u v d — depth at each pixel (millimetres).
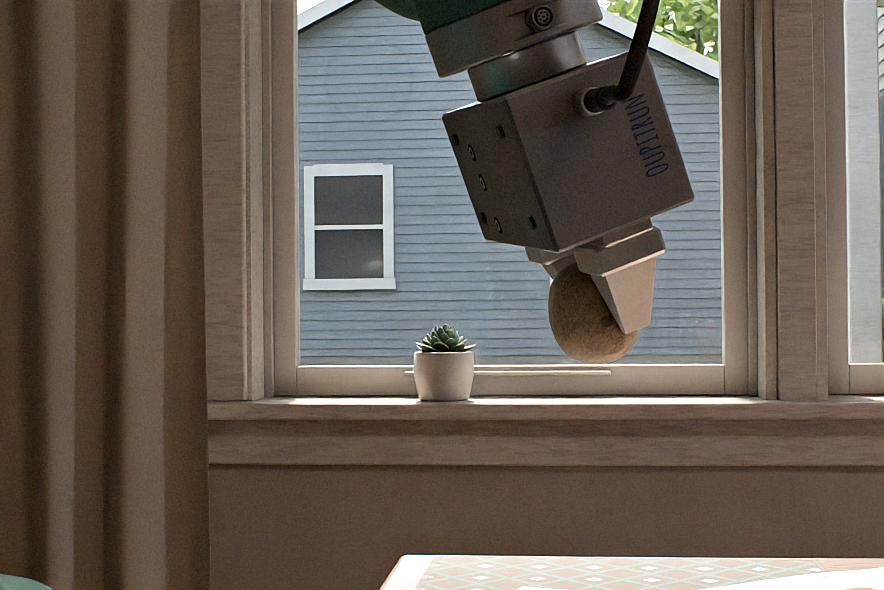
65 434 1645
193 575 1680
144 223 1637
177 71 1677
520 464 1684
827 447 1642
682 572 683
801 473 1660
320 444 1711
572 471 1691
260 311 1785
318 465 1726
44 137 1636
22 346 1704
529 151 502
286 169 1812
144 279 1637
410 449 1698
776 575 672
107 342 1692
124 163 1628
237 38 1722
